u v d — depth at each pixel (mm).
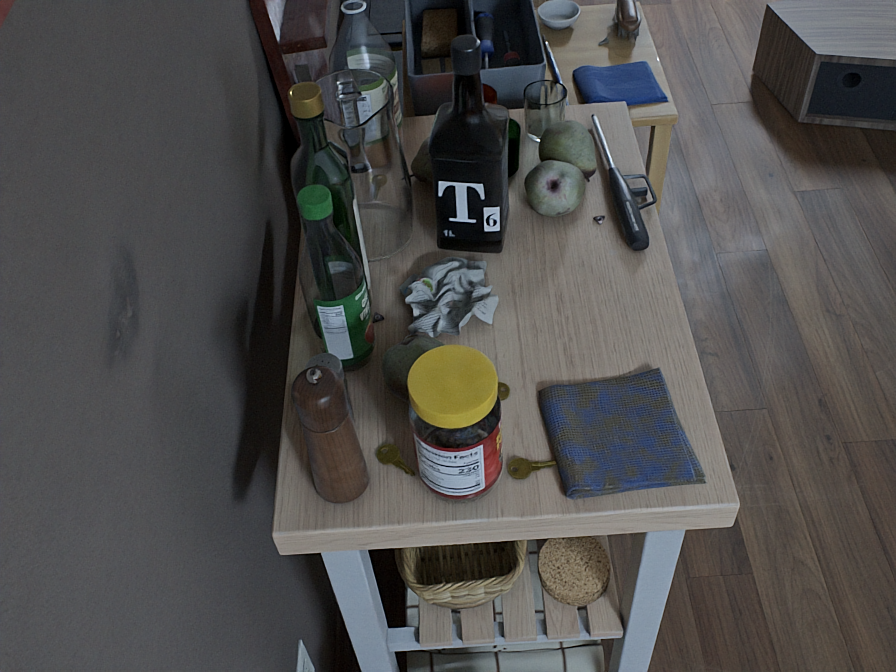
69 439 617
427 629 1262
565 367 1016
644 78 1490
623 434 946
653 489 908
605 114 1315
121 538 695
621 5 1583
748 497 1880
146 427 764
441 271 1099
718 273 2300
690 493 902
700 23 3058
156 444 785
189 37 972
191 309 913
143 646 724
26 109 587
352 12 1118
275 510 919
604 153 1239
